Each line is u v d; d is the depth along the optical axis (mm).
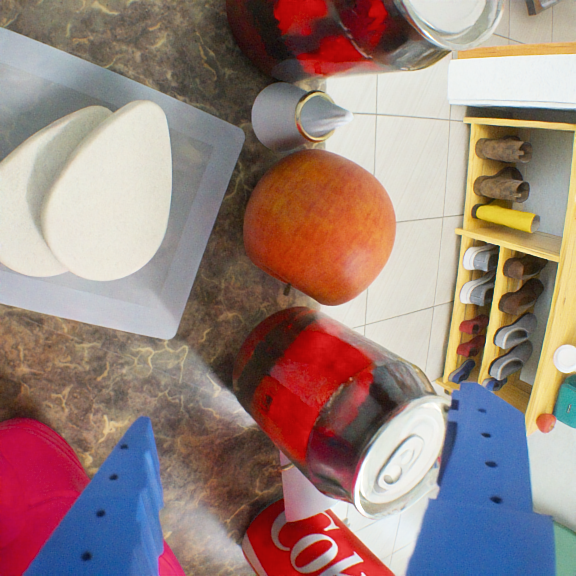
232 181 212
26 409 190
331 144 1313
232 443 252
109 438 214
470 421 92
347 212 172
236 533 274
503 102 1313
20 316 180
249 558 260
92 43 166
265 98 201
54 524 134
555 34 1727
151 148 170
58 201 156
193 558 262
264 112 201
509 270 1506
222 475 255
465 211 1625
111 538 66
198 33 185
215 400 239
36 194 160
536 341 1761
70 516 70
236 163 210
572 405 1429
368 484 166
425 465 183
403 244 1559
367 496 168
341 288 184
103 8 163
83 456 209
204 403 236
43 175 160
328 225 171
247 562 287
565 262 1292
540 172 1641
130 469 83
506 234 1594
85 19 161
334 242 173
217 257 218
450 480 74
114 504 74
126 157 166
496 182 1524
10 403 186
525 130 1652
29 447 158
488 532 51
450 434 94
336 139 1317
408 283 1622
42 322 185
